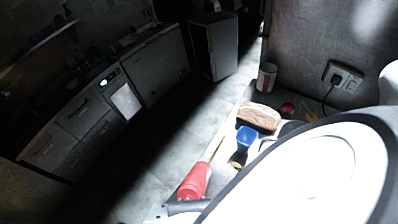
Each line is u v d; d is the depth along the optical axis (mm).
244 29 3234
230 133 550
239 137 481
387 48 249
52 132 883
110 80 1224
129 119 1600
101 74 1114
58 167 984
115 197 1198
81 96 1032
